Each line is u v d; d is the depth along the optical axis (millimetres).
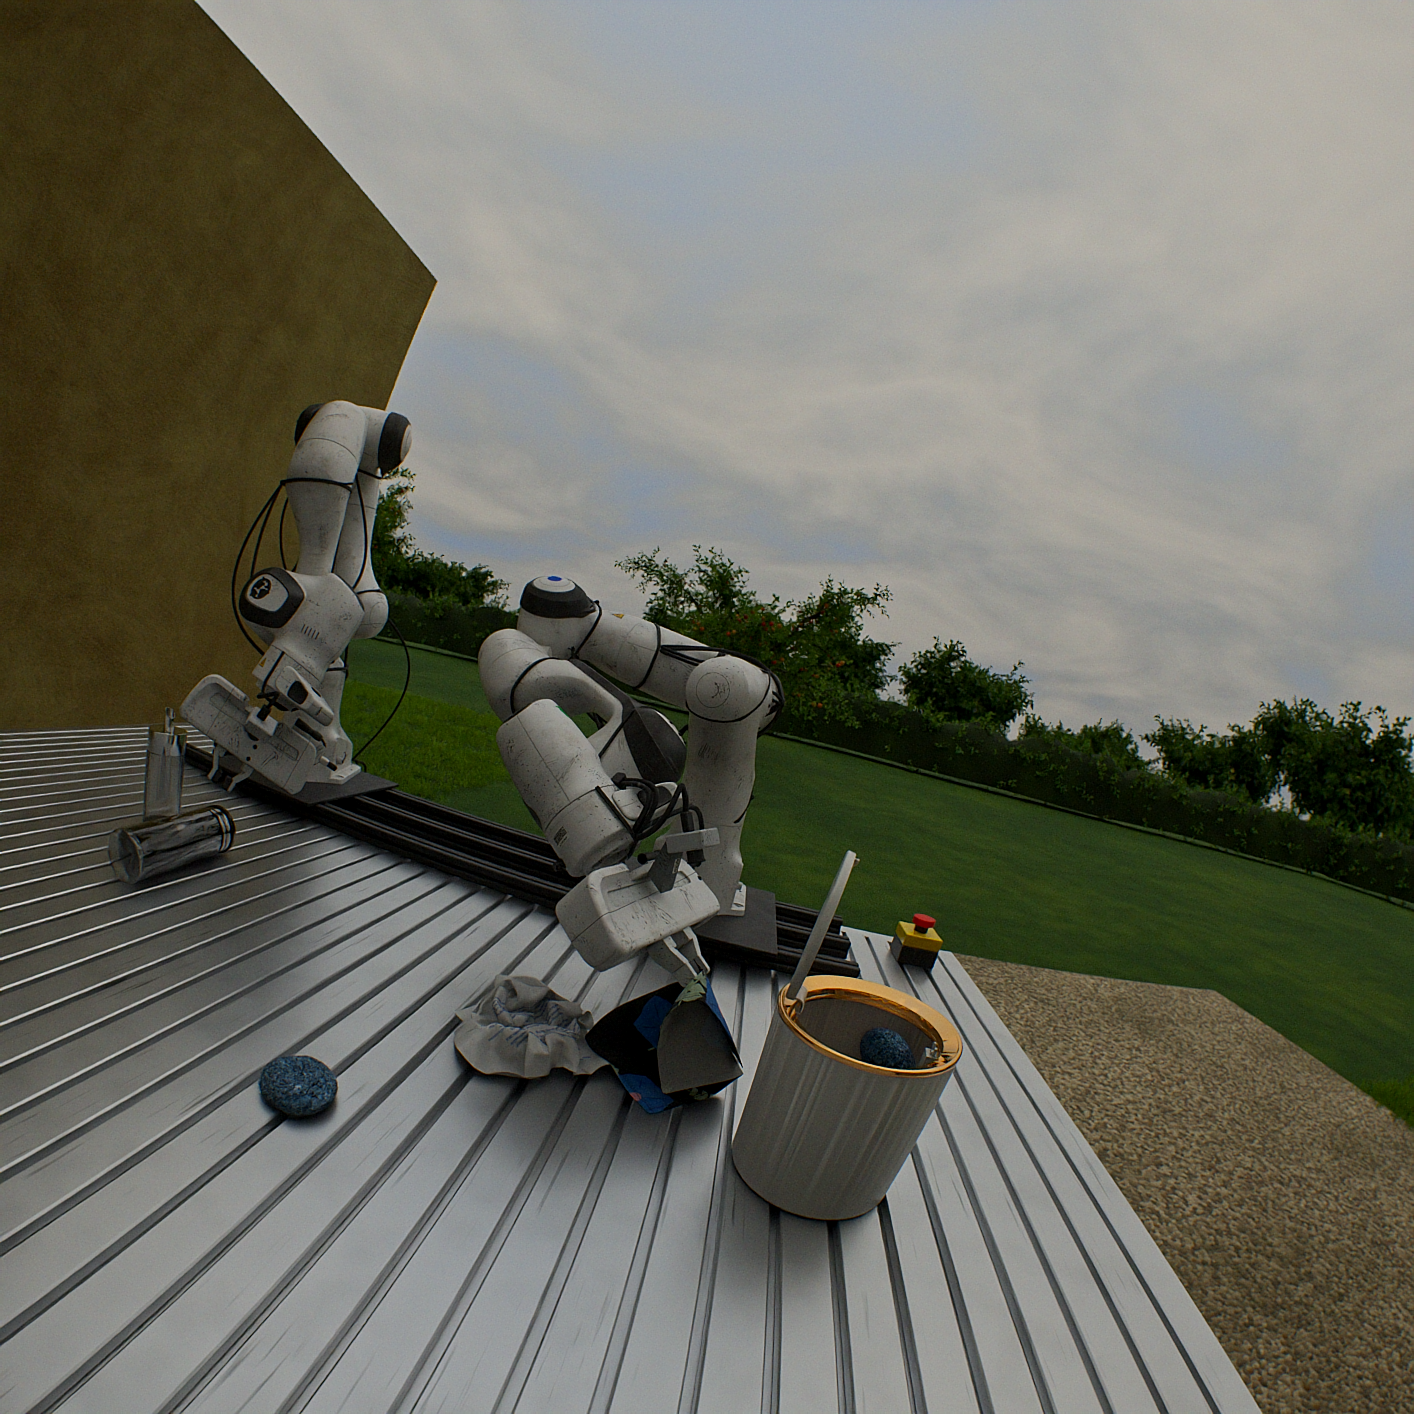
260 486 1983
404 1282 234
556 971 717
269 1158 284
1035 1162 446
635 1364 218
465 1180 336
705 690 843
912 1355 234
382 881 797
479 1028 509
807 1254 325
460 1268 259
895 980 879
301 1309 187
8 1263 99
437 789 4224
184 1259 178
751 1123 408
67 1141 203
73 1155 193
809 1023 491
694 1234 334
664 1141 435
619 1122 462
